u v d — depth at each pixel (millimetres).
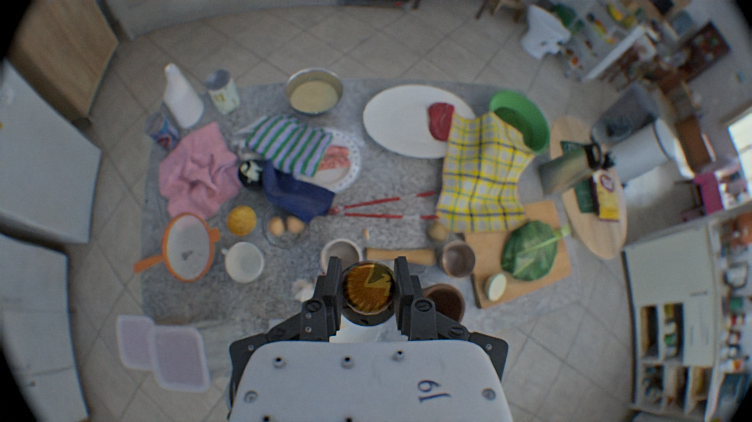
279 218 588
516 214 748
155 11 1395
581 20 2067
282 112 731
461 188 698
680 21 2343
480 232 711
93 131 1281
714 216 1112
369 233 680
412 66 1886
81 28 878
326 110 678
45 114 654
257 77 1632
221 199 628
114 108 1363
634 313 1621
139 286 1132
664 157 1423
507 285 684
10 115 393
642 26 1453
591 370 1467
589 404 1384
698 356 887
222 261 592
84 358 875
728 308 828
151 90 1461
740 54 1331
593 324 1574
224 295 570
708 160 2381
